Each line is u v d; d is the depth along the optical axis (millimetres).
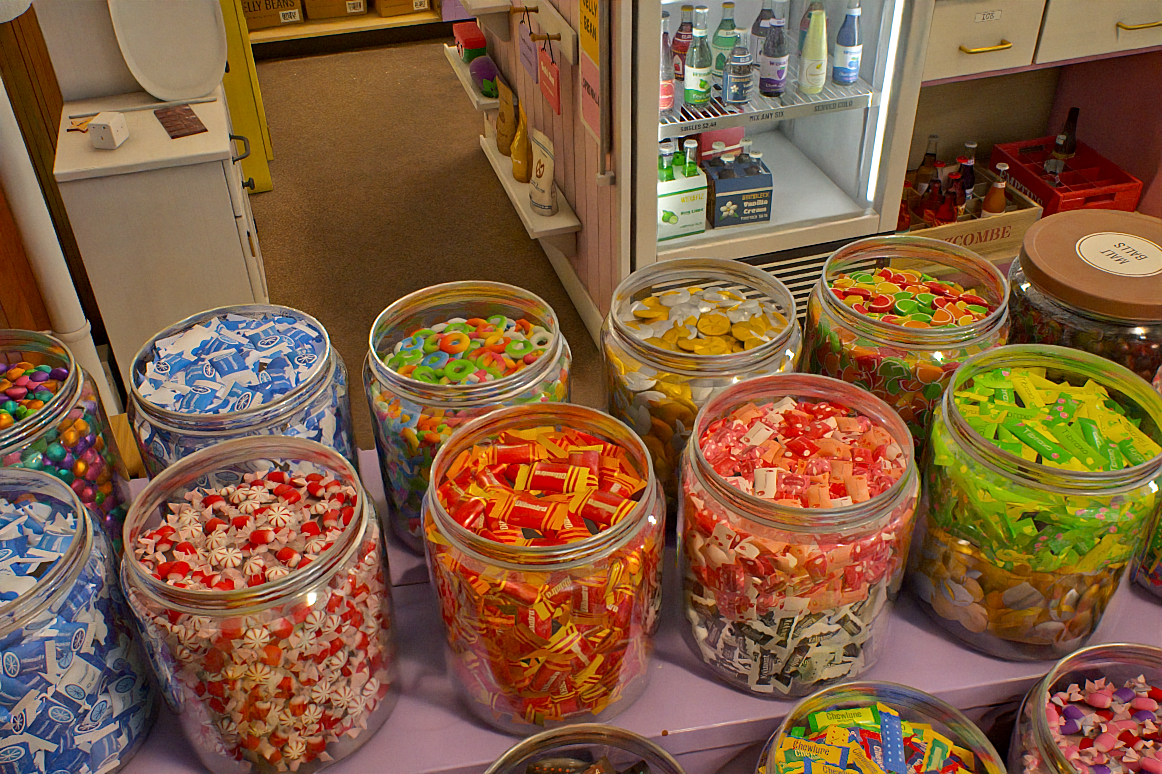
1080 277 1277
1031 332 1363
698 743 1123
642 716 1121
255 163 3688
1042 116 3586
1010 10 2645
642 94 2411
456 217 3586
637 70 2379
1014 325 1362
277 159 3943
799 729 1088
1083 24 2727
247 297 2608
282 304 3200
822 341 1289
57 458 1150
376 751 1095
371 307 3178
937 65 2672
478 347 1301
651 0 2297
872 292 1355
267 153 3683
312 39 4701
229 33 3433
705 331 1292
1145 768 1039
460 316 3133
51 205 2756
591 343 3016
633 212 2597
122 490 1274
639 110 2431
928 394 1245
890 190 2753
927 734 1096
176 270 2520
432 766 1081
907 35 2527
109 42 2564
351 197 3708
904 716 1155
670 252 2670
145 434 1226
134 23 2512
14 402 1208
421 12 4794
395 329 3088
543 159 2911
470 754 1090
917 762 1064
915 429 1276
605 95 2464
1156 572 1212
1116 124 3323
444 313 3147
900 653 1177
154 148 2395
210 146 2398
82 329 1984
